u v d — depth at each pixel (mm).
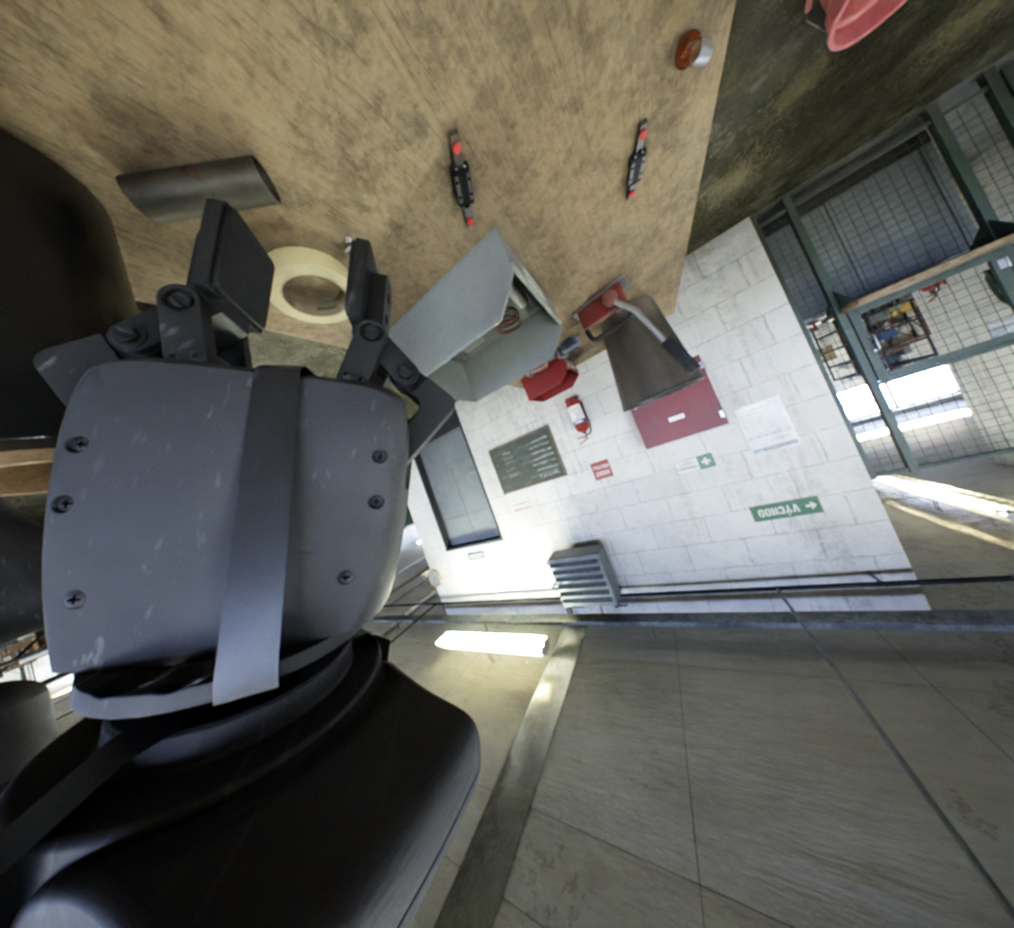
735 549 2249
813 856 1050
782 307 1916
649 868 1170
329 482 92
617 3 221
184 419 83
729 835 1174
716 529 2298
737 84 1066
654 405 2239
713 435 2220
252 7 169
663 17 238
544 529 3167
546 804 1514
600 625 2546
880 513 1811
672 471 2407
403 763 70
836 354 6332
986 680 1361
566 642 2720
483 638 2961
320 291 379
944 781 1103
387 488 100
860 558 1887
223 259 99
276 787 65
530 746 1843
